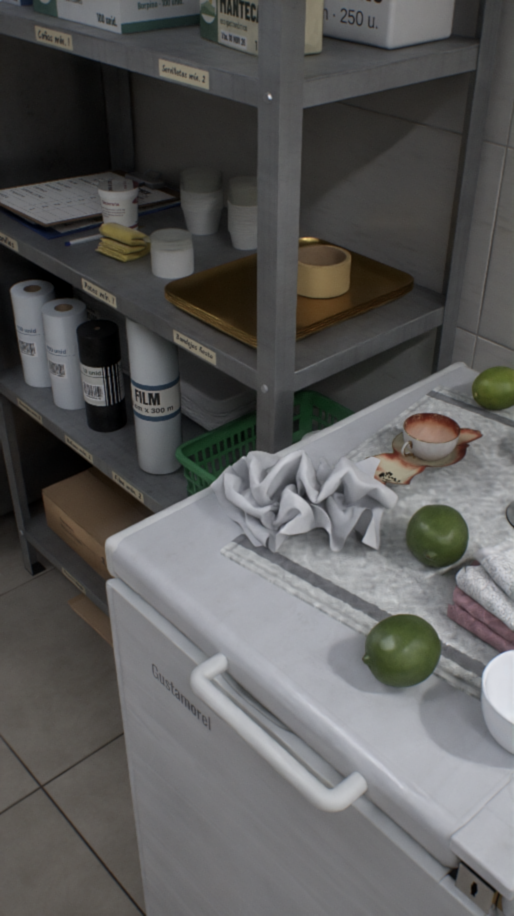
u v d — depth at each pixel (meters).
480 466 1.090
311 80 0.986
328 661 0.838
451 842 0.696
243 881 1.054
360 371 1.616
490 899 0.684
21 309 1.760
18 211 1.584
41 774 1.730
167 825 1.182
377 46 1.118
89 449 1.674
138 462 1.622
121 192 1.521
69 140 1.859
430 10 1.119
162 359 1.477
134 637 1.021
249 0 1.044
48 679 1.923
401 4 1.082
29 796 1.690
